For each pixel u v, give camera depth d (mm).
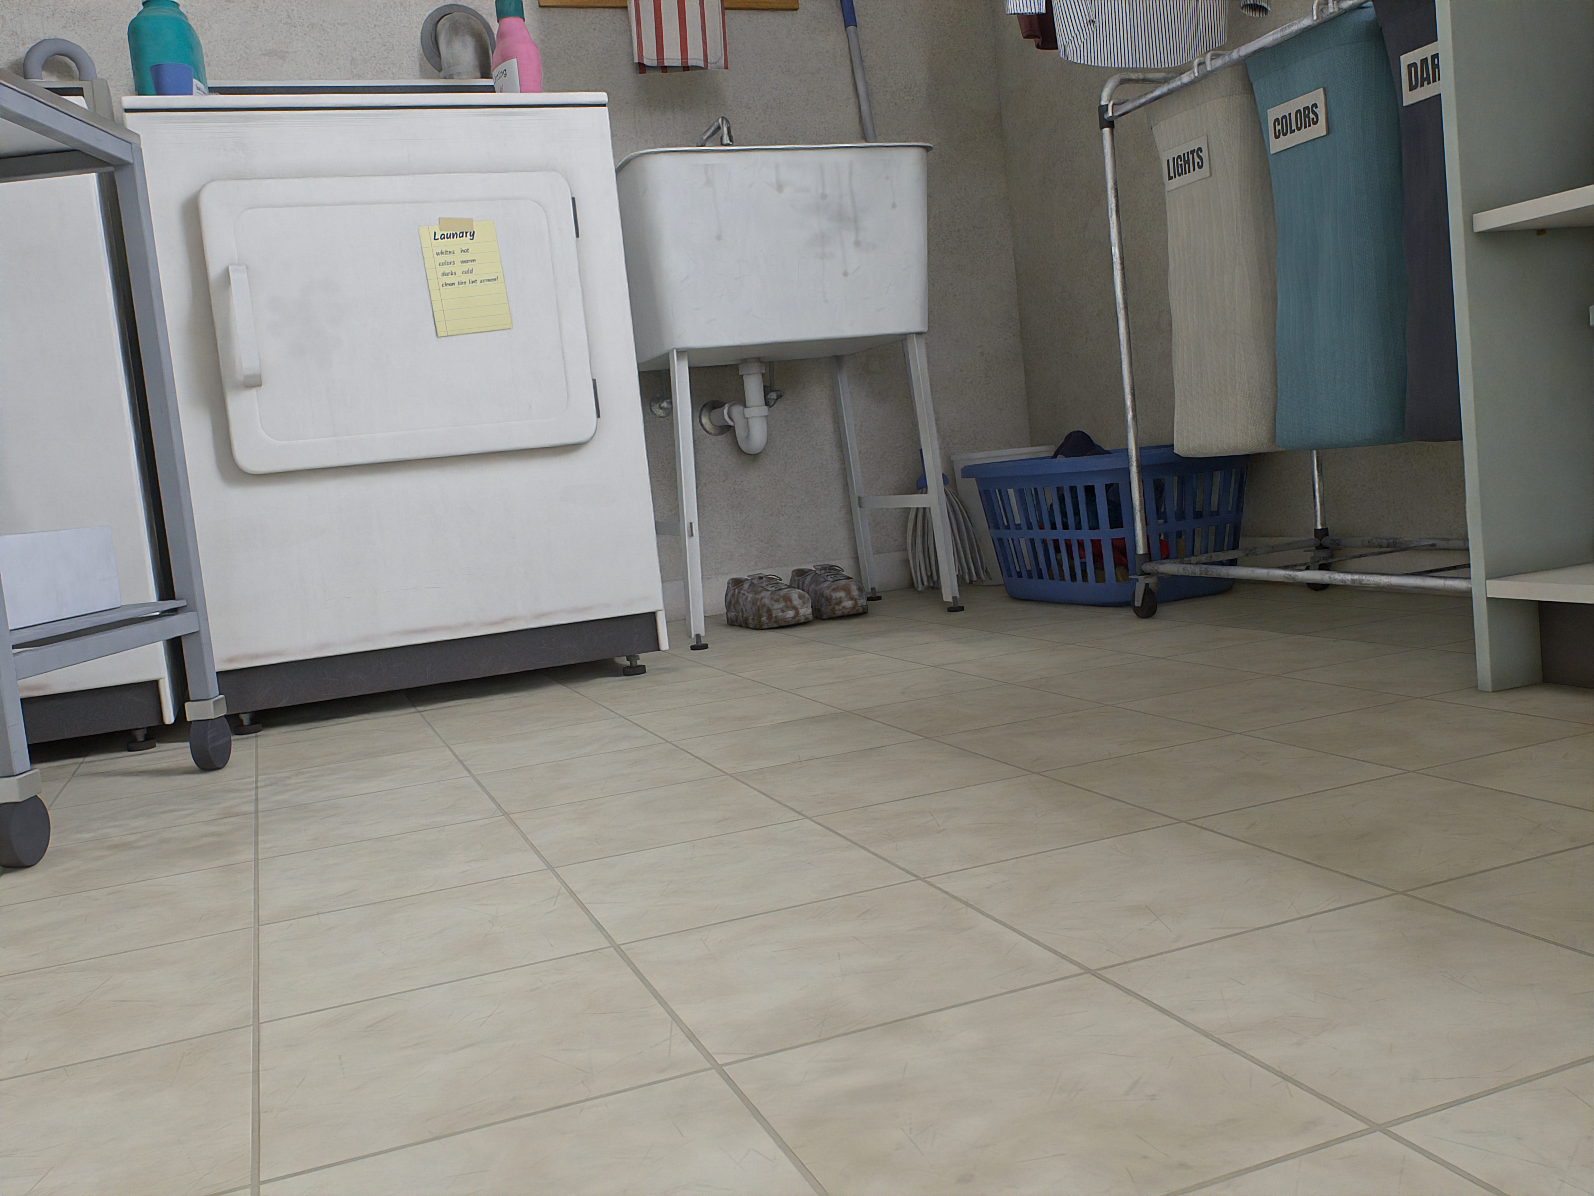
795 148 2516
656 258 2472
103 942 1104
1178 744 1399
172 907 1184
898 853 1121
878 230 2591
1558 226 1473
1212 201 2108
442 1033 843
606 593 2240
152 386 1772
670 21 2758
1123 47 2331
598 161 2204
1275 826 1088
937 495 2682
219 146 2015
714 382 3117
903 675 2008
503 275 2135
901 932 936
